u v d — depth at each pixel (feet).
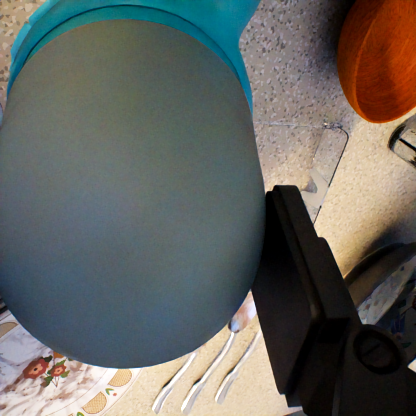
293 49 1.356
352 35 1.246
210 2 0.481
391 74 1.505
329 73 1.480
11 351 1.278
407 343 2.649
